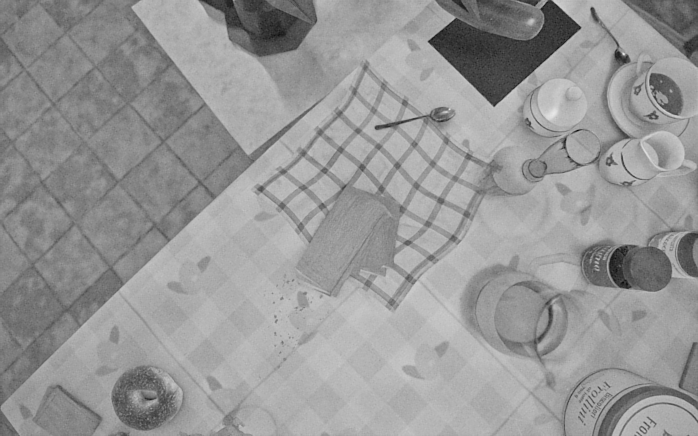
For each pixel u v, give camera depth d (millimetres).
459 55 576
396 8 739
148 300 522
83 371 507
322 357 509
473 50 577
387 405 498
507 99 565
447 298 520
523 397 498
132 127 1372
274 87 714
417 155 551
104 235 1310
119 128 1372
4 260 1298
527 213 537
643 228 532
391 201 530
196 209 1322
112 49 1423
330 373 505
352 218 509
